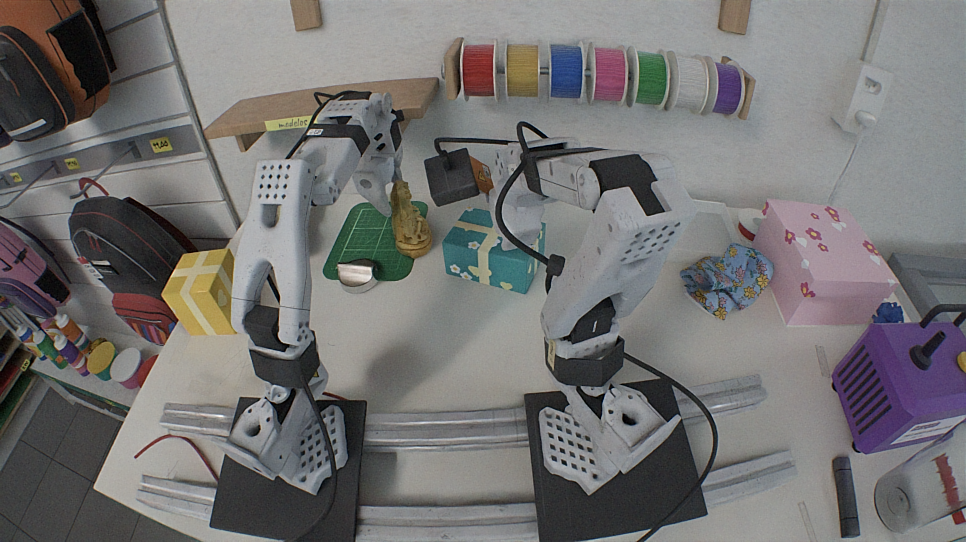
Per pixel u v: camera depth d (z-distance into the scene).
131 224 0.583
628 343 0.482
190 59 0.563
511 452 0.397
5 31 0.295
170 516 0.327
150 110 0.608
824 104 0.514
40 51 0.343
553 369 0.337
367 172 0.460
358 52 0.564
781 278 0.494
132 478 0.351
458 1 0.504
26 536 0.870
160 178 0.721
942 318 0.469
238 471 0.337
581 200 0.224
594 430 0.315
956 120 0.452
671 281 0.549
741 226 0.611
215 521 0.297
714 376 0.439
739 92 0.446
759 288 0.495
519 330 0.505
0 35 0.291
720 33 0.482
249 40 0.546
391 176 0.487
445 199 0.392
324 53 0.565
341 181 0.349
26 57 0.326
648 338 0.485
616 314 0.309
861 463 0.326
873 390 0.316
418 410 0.434
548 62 0.502
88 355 1.192
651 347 0.476
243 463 0.294
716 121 0.578
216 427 0.376
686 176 0.654
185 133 0.640
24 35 0.315
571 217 0.655
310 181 0.318
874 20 0.392
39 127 0.404
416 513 0.323
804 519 0.301
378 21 0.529
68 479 1.079
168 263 0.653
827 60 0.464
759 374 0.432
